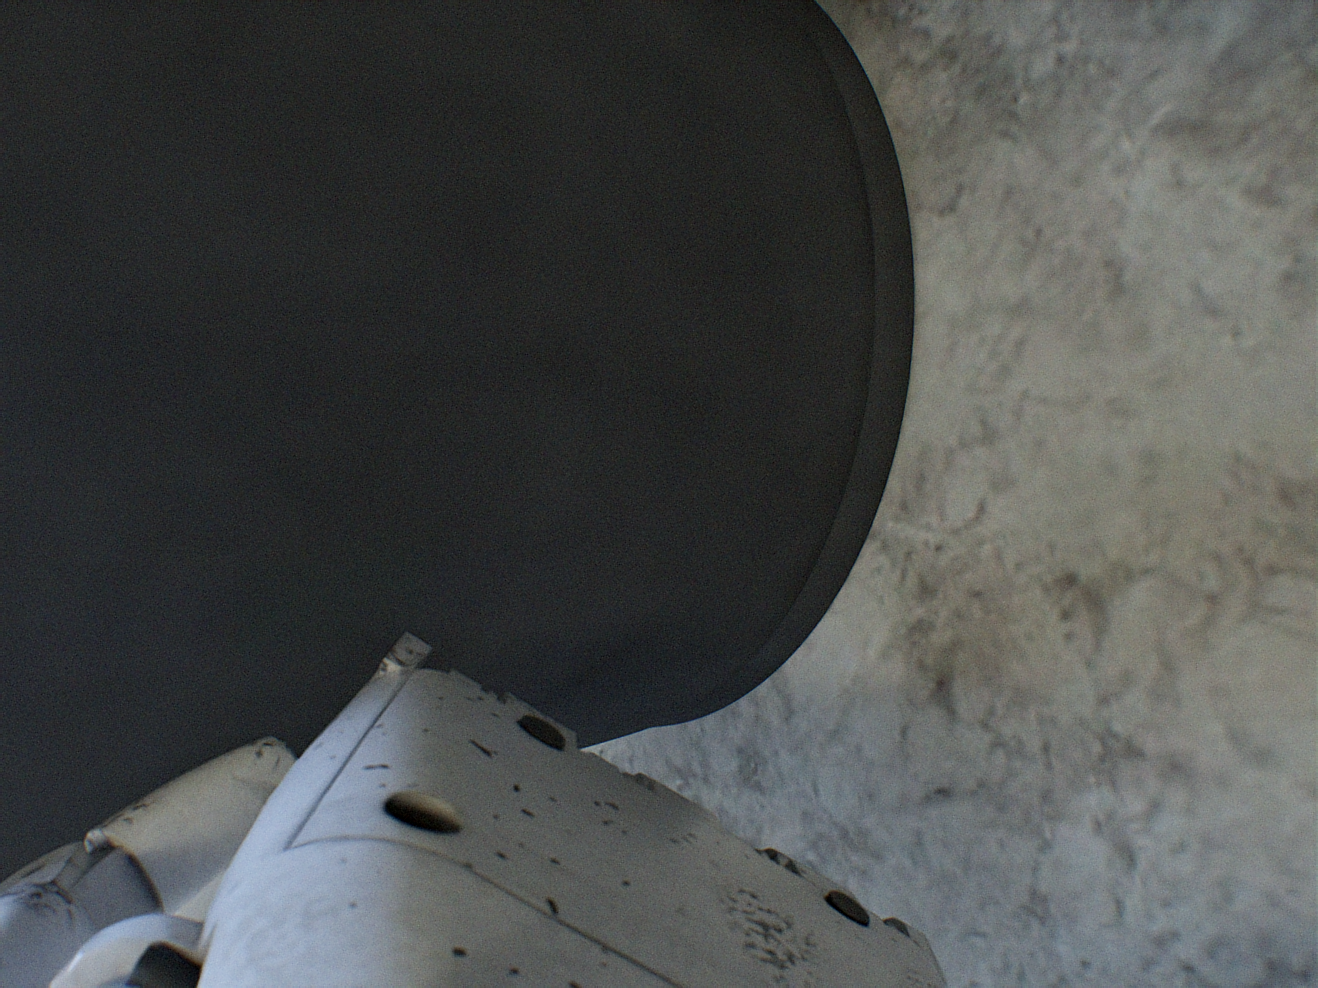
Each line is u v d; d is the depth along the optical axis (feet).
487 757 0.318
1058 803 0.740
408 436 0.562
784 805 0.956
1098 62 0.711
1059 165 0.738
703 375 0.692
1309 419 0.607
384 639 0.609
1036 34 0.749
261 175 0.489
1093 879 0.716
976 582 0.797
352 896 0.223
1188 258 0.665
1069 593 0.736
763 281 0.720
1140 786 0.691
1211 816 0.652
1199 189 0.658
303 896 0.224
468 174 0.564
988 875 0.785
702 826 0.391
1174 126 0.670
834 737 0.909
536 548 0.648
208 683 0.550
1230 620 0.645
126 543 0.483
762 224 0.721
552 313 0.606
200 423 0.487
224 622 0.535
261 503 0.520
